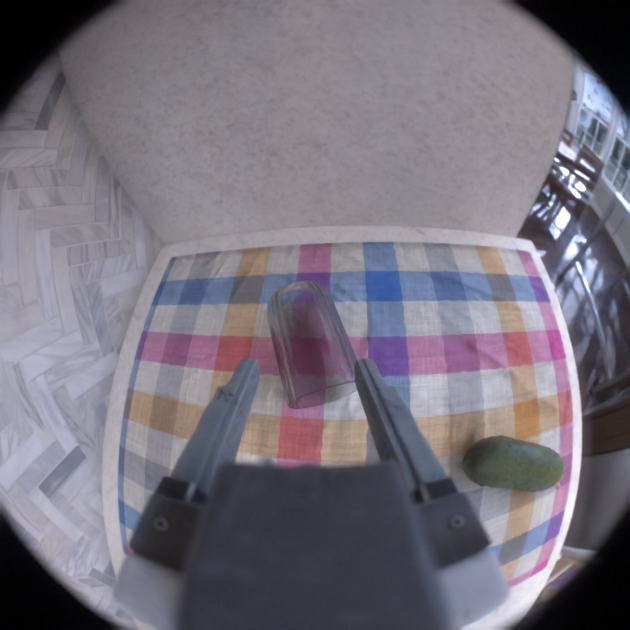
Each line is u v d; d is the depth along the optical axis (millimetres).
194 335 274
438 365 223
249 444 209
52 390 149
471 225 296
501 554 100
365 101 173
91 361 221
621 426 281
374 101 172
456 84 130
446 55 103
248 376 125
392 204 290
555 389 178
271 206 309
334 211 312
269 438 211
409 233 310
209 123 195
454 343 230
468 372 214
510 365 207
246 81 154
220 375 247
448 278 268
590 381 800
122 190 253
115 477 191
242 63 135
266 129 208
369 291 273
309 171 258
